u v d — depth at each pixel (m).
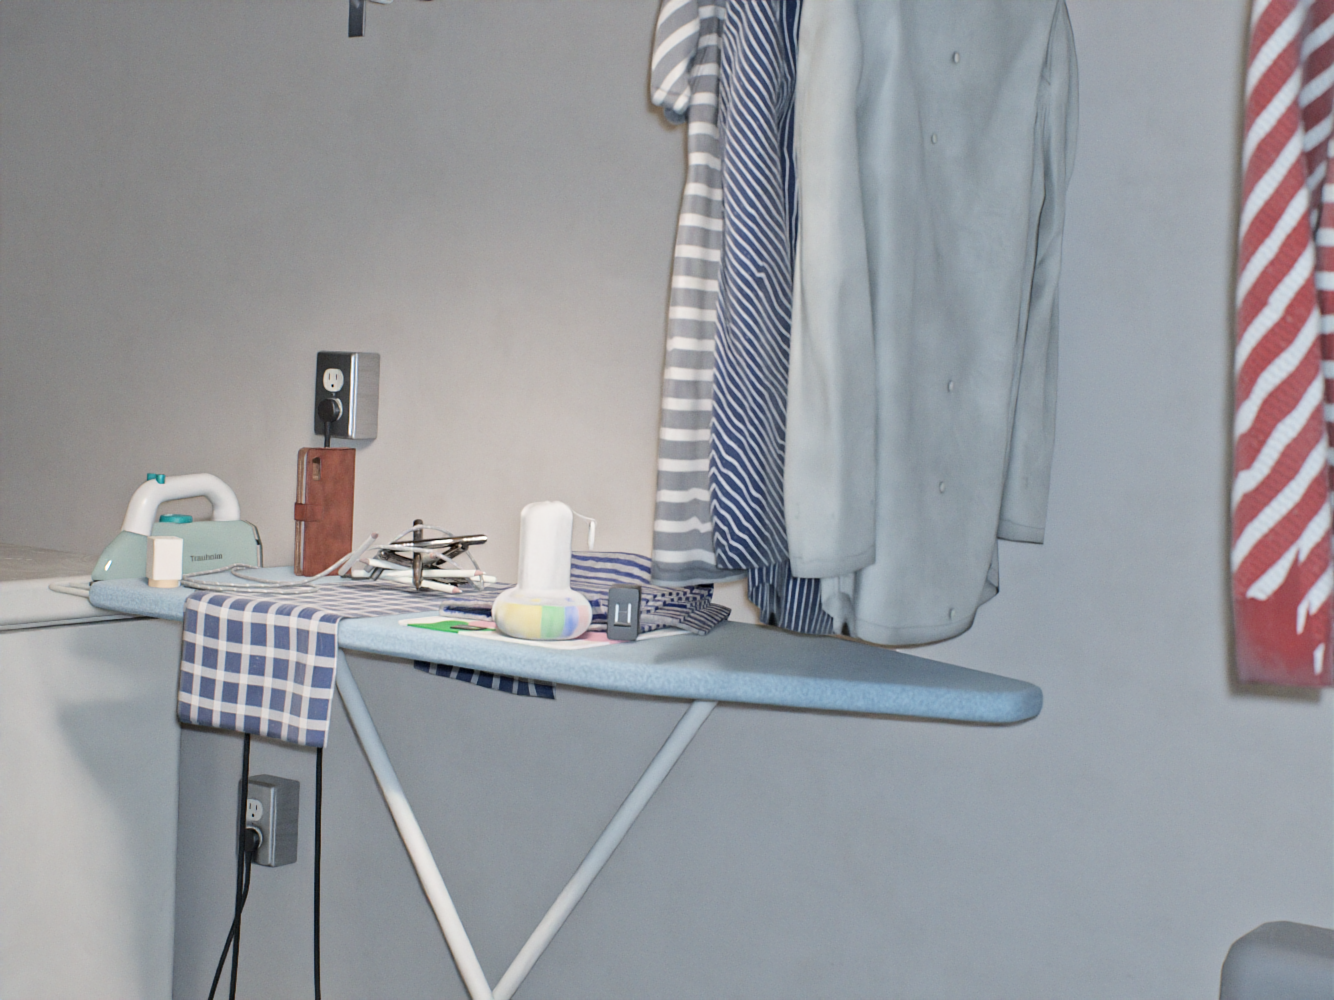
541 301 2.662
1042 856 2.290
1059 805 2.276
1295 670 1.354
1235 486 1.377
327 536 2.608
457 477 2.750
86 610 2.742
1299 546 1.350
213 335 3.002
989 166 2.088
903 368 1.910
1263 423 1.361
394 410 2.809
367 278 2.830
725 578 1.999
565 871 2.666
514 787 2.710
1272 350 1.356
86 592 2.494
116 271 3.115
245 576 2.534
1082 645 2.256
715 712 2.529
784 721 2.473
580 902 2.654
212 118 2.990
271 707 2.262
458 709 2.760
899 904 2.393
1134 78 2.204
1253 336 1.364
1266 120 1.356
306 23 2.881
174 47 3.031
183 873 3.070
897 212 1.880
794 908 2.473
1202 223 2.167
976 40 2.011
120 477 3.123
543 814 2.684
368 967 2.866
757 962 2.505
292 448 2.919
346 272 2.852
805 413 1.829
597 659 2.028
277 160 2.920
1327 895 2.113
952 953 2.356
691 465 1.946
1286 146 1.350
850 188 1.808
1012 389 2.127
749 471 1.880
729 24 1.858
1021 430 2.147
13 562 2.856
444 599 2.413
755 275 1.855
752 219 1.850
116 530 3.132
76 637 2.731
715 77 1.919
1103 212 2.228
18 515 3.260
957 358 2.034
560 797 2.667
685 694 1.995
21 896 2.691
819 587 1.983
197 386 3.024
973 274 2.070
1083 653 2.255
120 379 3.117
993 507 2.095
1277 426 1.356
